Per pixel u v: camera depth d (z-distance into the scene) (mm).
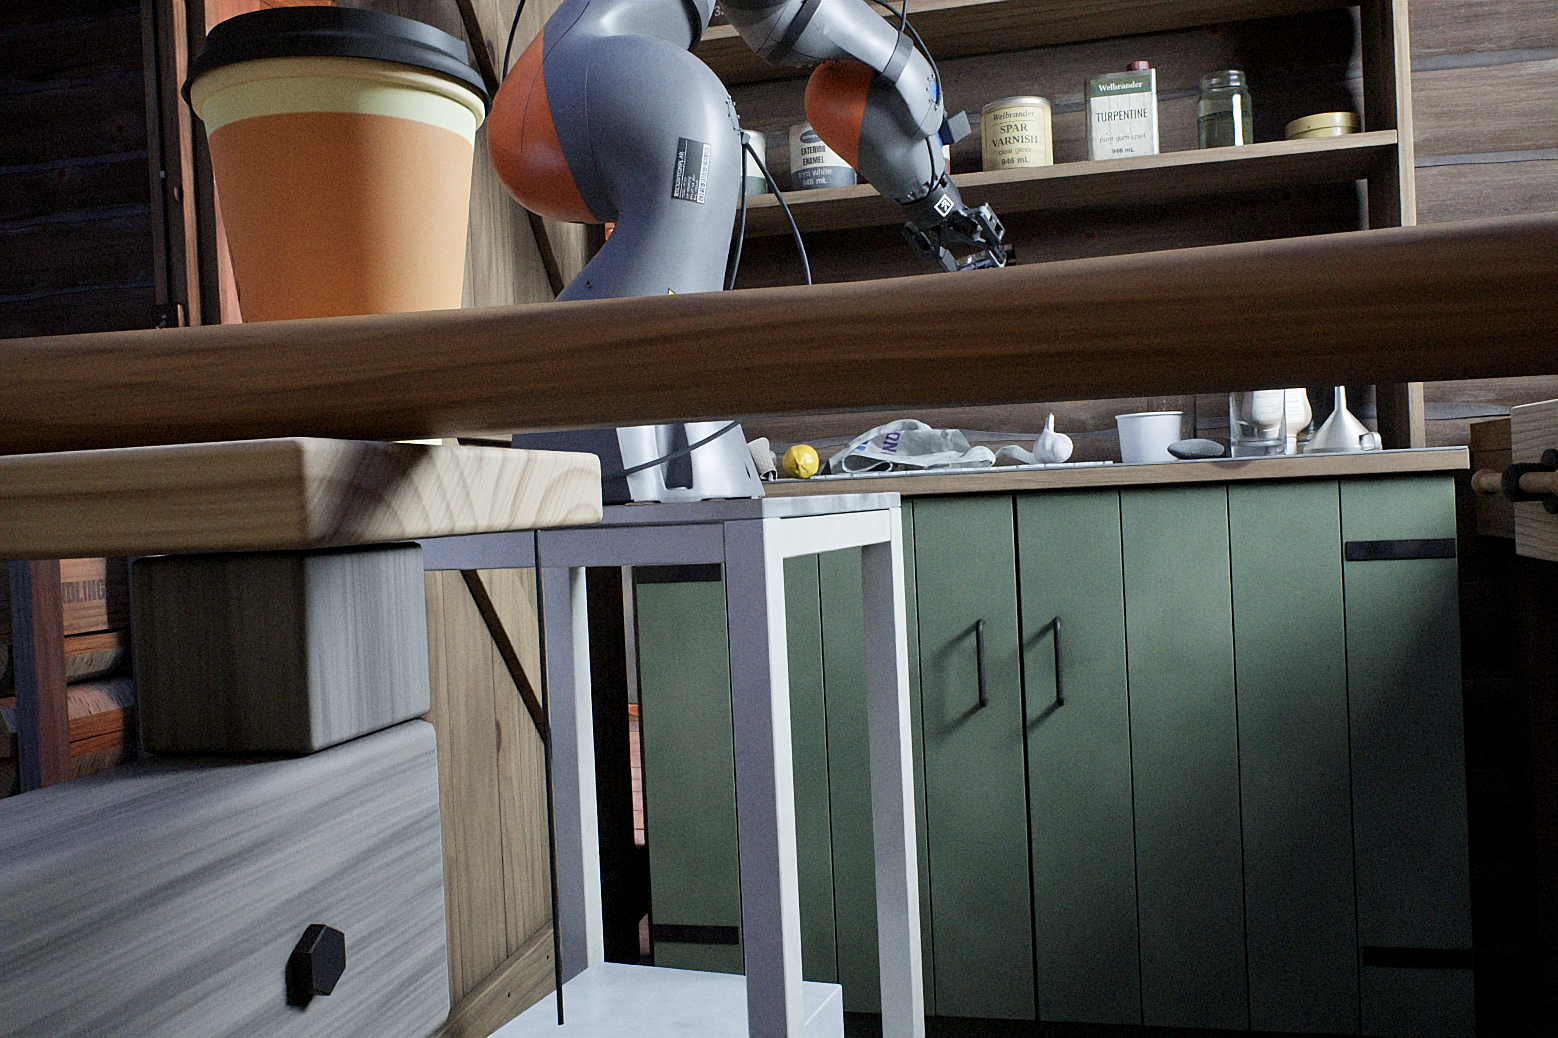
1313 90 2139
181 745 275
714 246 1245
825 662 1912
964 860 1871
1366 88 2068
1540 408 1422
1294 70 2144
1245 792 1781
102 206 2677
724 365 281
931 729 1878
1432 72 2101
